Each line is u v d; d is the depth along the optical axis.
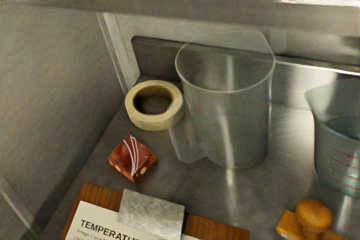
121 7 0.227
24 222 0.602
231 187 0.492
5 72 0.527
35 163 0.604
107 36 0.713
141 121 0.604
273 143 0.516
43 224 0.642
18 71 0.546
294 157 0.491
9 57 0.529
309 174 0.468
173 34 0.628
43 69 0.588
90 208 0.541
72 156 0.681
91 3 0.241
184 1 0.195
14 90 0.545
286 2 0.162
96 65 0.702
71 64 0.642
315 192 0.450
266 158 0.504
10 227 0.578
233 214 0.466
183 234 0.467
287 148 0.503
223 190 0.493
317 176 0.463
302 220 0.380
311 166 0.474
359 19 0.149
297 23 0.166
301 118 0.528
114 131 0.635
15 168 0.569
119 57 0.750
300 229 0.414
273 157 0.501
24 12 0.540
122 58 0.752
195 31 0.594
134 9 0.221
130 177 0.549
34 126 0.590
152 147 0.583
